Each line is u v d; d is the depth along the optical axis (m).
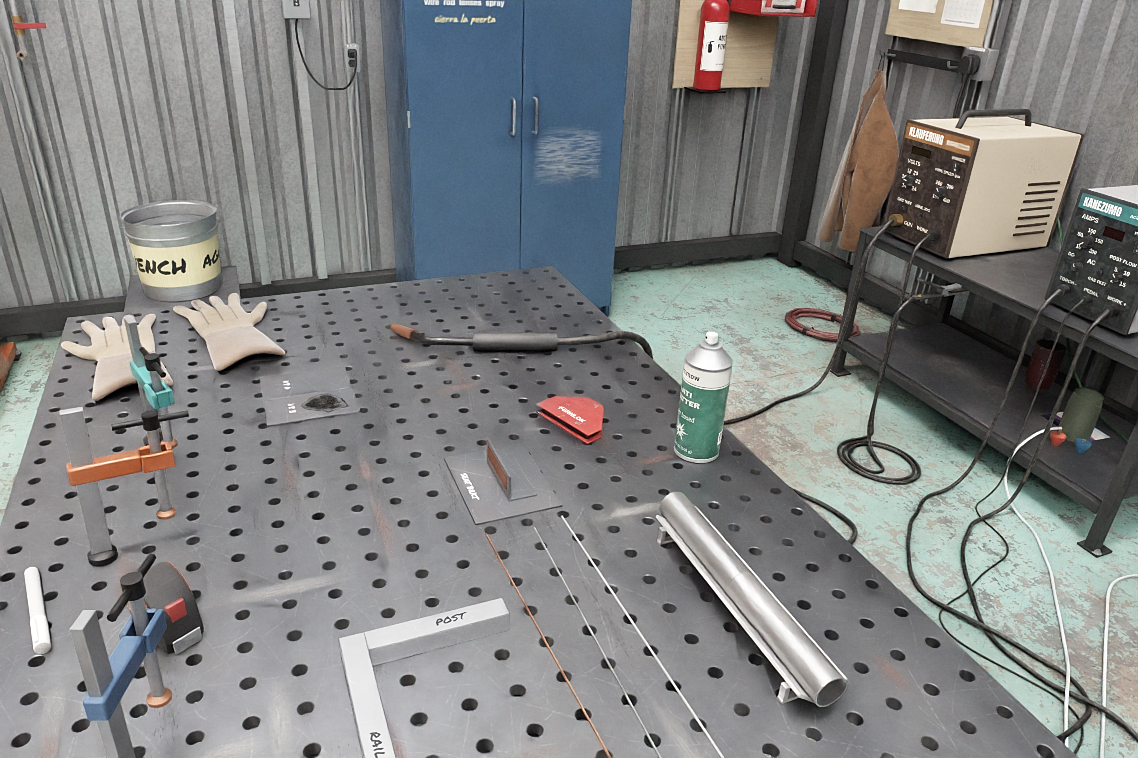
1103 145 2.834
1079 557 2.359
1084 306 2.339
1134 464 2.227
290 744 0.739
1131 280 2.199
